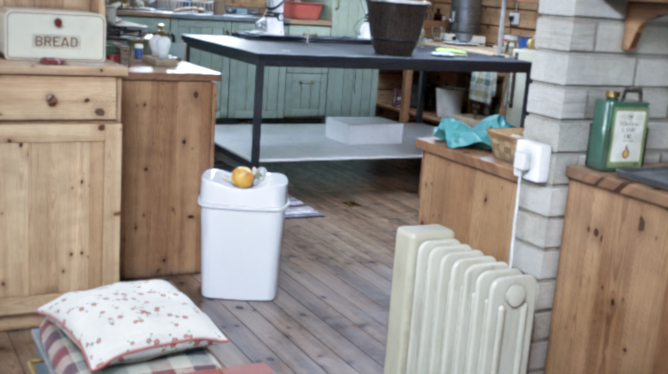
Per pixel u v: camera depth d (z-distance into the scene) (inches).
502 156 89.53
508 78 231.56
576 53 78.26
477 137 92.79
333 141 218.41
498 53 226.07
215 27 250.94
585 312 79.58
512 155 87.88
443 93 275.85
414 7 198.74
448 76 302.19
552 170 80.03
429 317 83.15
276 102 264.97
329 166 234.30
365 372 109.95
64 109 110.04
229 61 255.12
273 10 225.07
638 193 72.93
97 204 114.80
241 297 131.47
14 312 112.78
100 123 113.00
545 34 80.15
